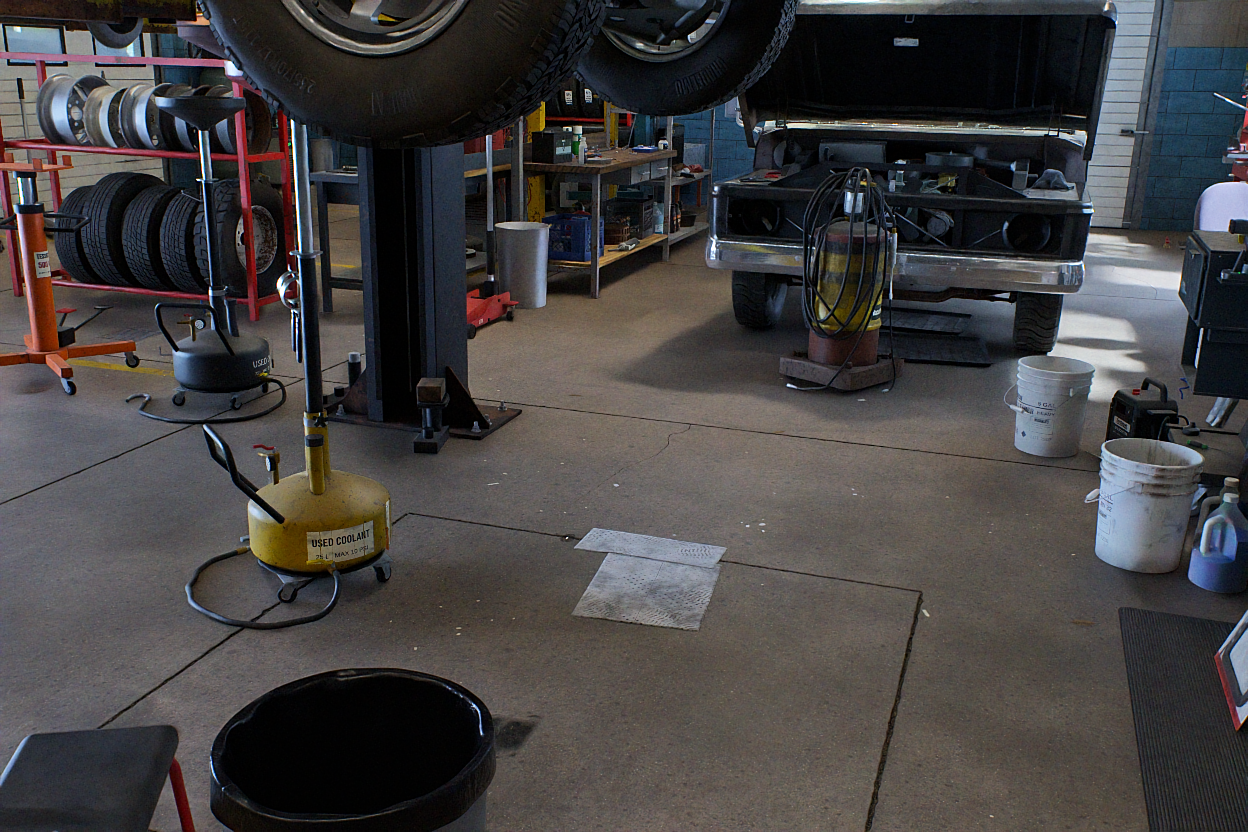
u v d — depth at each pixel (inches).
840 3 245.06
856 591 144.33
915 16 241.81
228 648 127.53
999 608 140.74
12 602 137.33
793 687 121.83
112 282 294.24
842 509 170.81
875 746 111.71
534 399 222.68
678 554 153.64
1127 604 142.68
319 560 134.52
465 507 168.52
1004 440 204.11
